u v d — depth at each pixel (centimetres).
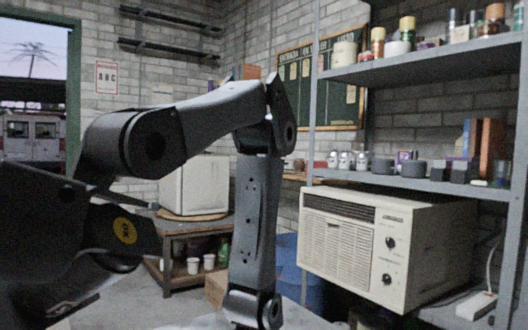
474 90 140.2
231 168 321.2
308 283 181.4
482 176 120.5
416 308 115.6
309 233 154.7
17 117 892.5
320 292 183.6
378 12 177.7
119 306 222.9
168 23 307.0
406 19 136.1
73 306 26.7
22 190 18.4
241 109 37.7
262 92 41.9
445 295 125.9
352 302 199.1
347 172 142.7
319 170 156.2
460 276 133.3
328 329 63.5
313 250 147.0
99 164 26.8
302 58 231.6
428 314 111.8
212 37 332.8
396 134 173.2
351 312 177.3
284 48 250.3
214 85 338.9
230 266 48.6
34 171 19.0
